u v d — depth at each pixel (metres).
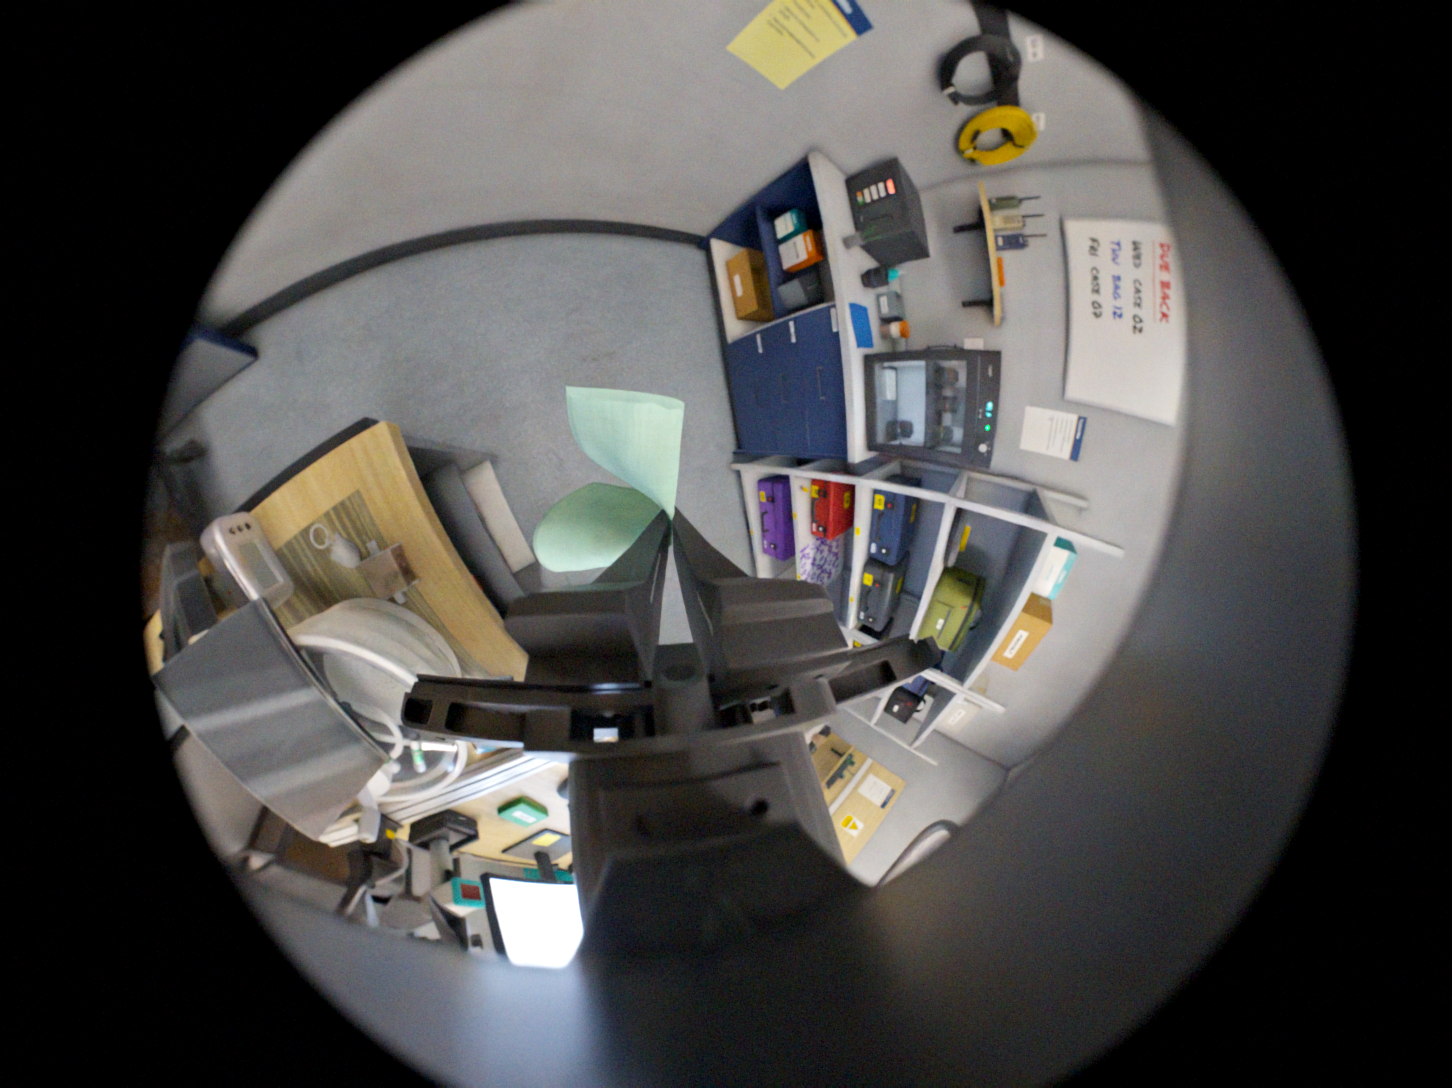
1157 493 0.308
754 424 1.266
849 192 0.399
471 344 0.474
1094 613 0.651
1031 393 0.596
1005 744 1.255
